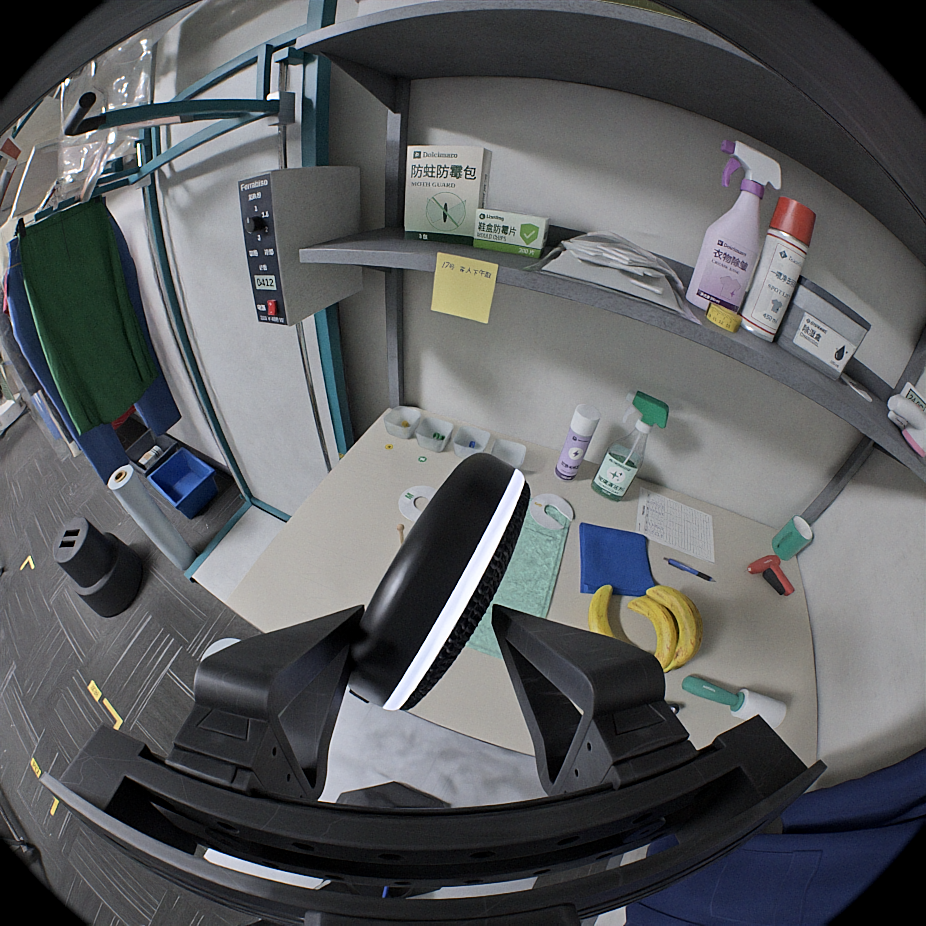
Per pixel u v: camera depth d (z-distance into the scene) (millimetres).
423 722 467
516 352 726
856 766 169
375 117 453
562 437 824
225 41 285
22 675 612
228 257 692
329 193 442
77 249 526
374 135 483
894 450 232
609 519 697
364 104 434
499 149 451
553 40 188
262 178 332
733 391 570
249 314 803
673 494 762
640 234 470
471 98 391
